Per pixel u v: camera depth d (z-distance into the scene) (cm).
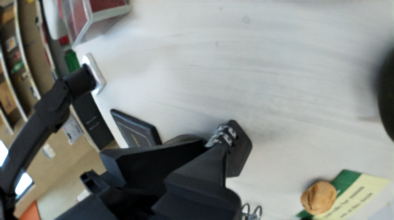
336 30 6.0
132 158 8.6
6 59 67.8
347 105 7.8
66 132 146.0
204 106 16.7
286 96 10.9
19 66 85.0
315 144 11.1
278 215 21.0
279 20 8.2
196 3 10.6
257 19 9.0
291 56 9.1
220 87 14.2
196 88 15.9
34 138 16.6
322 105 9.3
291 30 8.1
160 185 10.1
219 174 5.6
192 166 6.7
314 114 10.0
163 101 20.4
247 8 8.9
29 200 101.9
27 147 15.0
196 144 13.1
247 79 12.2
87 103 159.1
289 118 11.7
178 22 12.6
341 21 5.4
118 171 8.0
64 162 168.7
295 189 15.4
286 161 14.2
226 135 13.6
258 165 16.9
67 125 144.5
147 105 23.4
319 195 10.6
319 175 12.3
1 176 8.3
